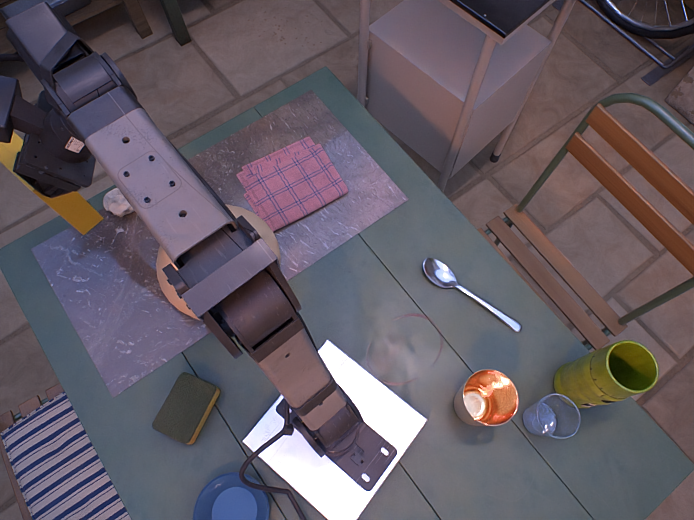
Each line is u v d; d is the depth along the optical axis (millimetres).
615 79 2030
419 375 822
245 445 777
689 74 1840
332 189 935
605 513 749
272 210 921
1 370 1551
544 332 853
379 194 948
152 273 881
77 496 977
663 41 2108
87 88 445
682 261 936
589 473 770
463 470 769
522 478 766
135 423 787
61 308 855
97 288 869
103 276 877
